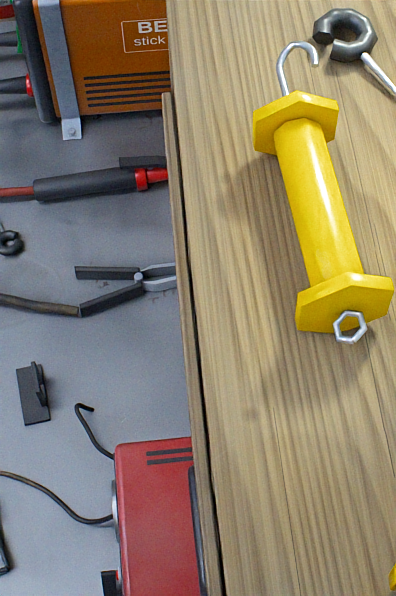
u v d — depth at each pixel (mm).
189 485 985
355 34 647
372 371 508
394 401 498
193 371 623
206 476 584
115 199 1437
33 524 1154
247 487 468
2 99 1536
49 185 1407
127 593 958
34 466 1197
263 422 488
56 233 1398
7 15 2651
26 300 1305
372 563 449
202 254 544
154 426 1238
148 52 1405
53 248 1383
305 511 463
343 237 512
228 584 440
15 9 1295
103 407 1249
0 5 2605
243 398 495
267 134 564
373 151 592
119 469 1035
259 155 585
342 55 624
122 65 1420
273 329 519
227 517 459
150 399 1259
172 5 654
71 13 1319
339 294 483
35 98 1452
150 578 968
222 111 603
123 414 1245
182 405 1257
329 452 481
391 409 496
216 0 659
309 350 513
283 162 546
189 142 588
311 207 521
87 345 1299
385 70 630
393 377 506
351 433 487
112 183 1421
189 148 586
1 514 1158
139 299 1344
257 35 642
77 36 1357
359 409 495
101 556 1137
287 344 514
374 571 447
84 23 1338
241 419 489
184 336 638
